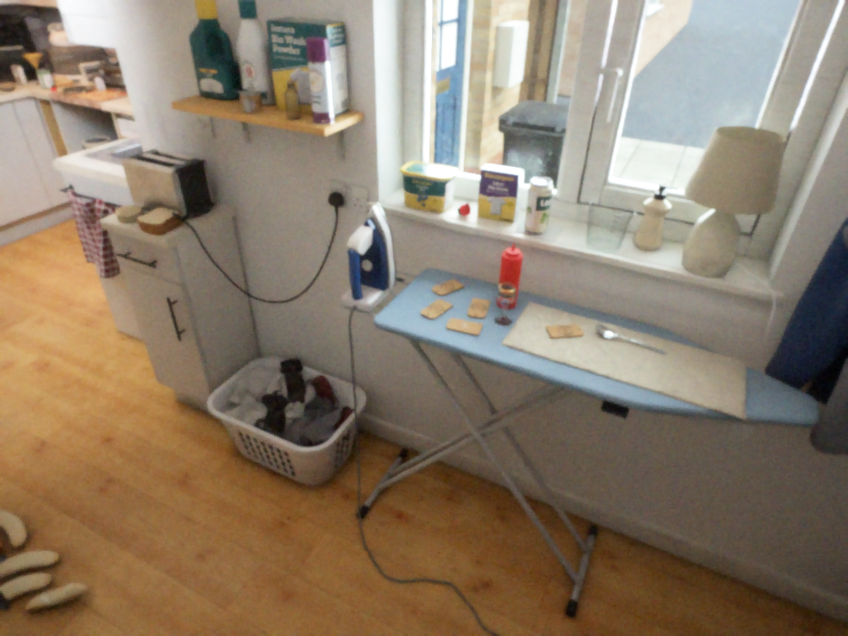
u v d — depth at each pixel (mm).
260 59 1570
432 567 1856
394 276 1582
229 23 1668
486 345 1393
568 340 1413
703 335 1484
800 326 1268
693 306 1457
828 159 1167
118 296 2757
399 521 2001
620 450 1807
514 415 1592
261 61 1572
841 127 1131
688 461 1708
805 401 1243
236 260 2147
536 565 1869
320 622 1700
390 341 2038
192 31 1618
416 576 1829
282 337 2318
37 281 3329
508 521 2010
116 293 2751
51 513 2001
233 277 2158
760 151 1186
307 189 1854
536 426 1921
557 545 1933
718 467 1670
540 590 1797
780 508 1644
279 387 2177
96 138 3766
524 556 1896
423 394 2100
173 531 1950
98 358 2736
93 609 1719
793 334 1290
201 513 2013
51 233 3864
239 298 2222
